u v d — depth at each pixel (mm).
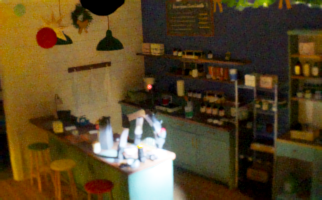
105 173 4105
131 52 6410
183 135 5069
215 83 5315
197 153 4850
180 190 4560
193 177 4926
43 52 5385
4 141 6658
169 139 5287
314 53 3961
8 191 4577
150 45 6236
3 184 4790
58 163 4190
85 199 4418
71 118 5183
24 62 5185
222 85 5213
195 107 5427
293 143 3723
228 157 4427
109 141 3959
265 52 4643
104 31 6084
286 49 4398
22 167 5004
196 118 4941
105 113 6007
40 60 5346
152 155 3598
